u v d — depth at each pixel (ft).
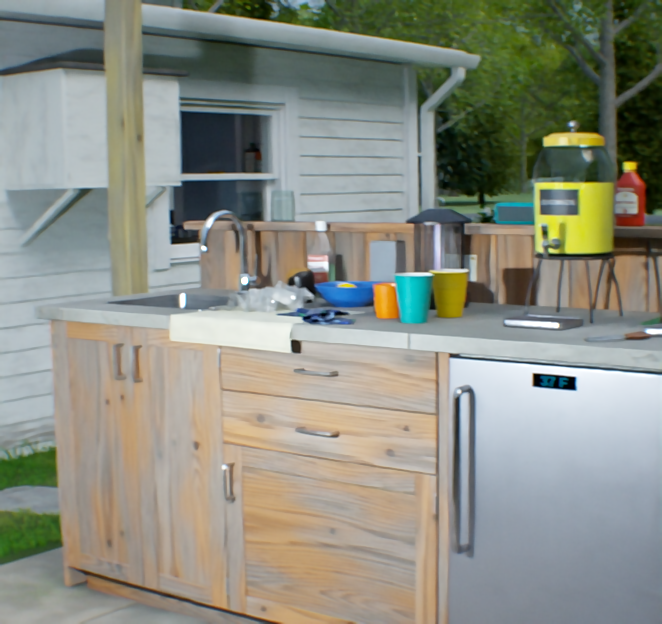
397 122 24.213
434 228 10.181
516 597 8.303
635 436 7.647
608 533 7.831
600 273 9.870
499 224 10.308
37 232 16.708
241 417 9.731
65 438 11.064
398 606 9.042
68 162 15.870
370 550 9.140
